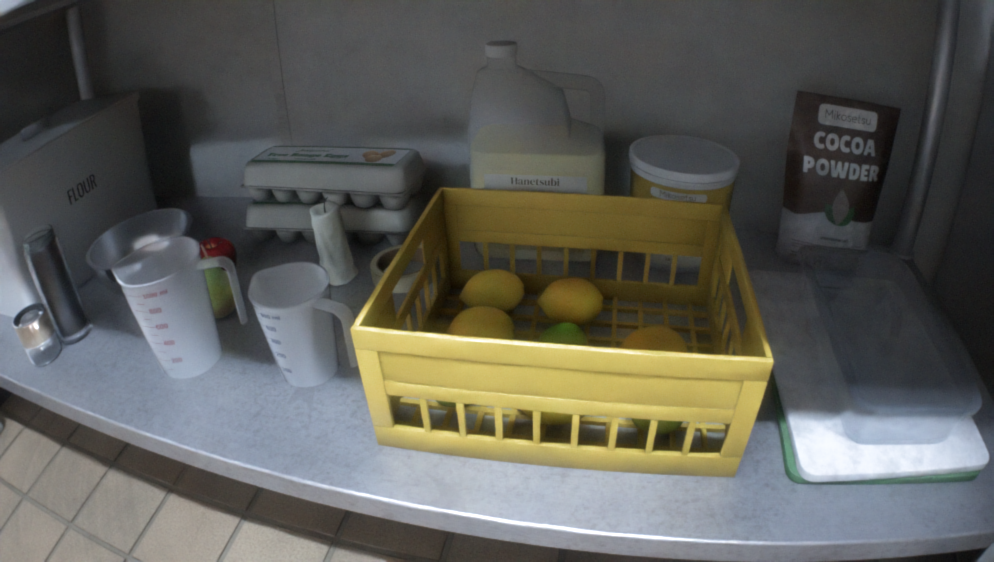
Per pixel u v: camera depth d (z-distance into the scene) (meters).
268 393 0.658
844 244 0.821
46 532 0.684
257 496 0.810
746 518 0.498
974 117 0.788
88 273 0.880
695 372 0.478
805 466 0.516
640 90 0.927
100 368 0.686
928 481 0.493
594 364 0.490
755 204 0.988
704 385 0.486
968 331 0.804
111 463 0.835
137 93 0.932
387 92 1.013
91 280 0.885
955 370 0.637
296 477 0.555
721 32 0.844
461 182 1.083
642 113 0.947
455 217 0.775
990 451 0.511
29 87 0.931
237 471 0.574
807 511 0.495
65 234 0.811
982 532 0.426
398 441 0.585
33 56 0.919
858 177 0.778
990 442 0.523
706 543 0.483
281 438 0.599
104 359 0.702
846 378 0.616
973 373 0.627
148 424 0.604
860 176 0.777
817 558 0.475
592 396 0.512
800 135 0.780
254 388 0.665
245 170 0.911
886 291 0.762
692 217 0.719
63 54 1.011
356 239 0.966
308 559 0.721
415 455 0.584
